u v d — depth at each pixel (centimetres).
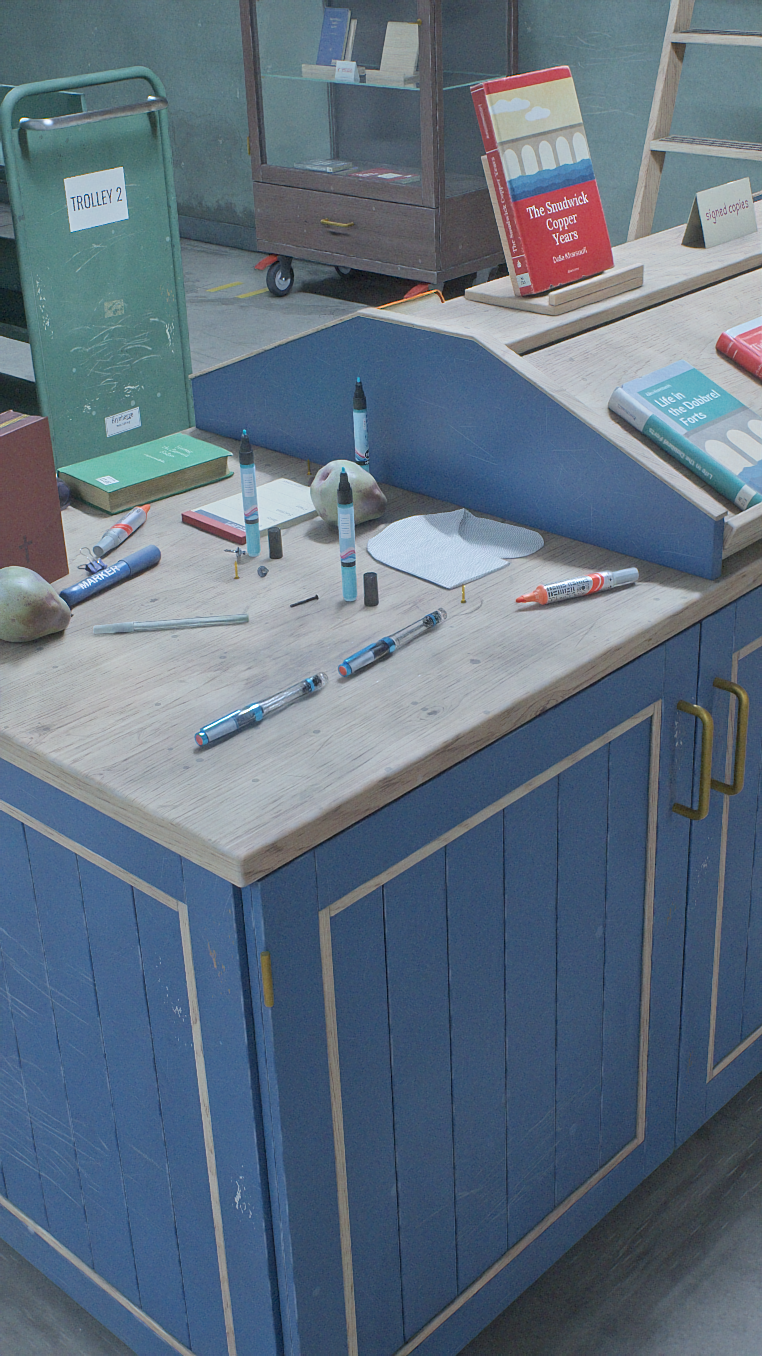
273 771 135.5
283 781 134.0
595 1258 195.3
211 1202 151.3
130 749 139.7
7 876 156.4
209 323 572.1
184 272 639.4
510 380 174.2
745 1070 205.1
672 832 173.8
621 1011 178.1
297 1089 138.9
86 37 691.9
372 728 141.2
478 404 178.6
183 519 185.2
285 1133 139.5
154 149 369.0
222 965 134.2
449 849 145.9
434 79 515.5
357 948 140.2
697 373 182.8
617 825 166.0
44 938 155.7
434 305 211.2
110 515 187.9
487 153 187.5
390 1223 156.5
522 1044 164.8
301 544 178.1
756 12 483.5
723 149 406.6
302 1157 142.3
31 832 149.9
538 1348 184.3
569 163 194.4
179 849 129.7
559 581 162.1
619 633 155.7
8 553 165.2
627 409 175.9
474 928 152.5
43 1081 167.4
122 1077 154.8
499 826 150.6
